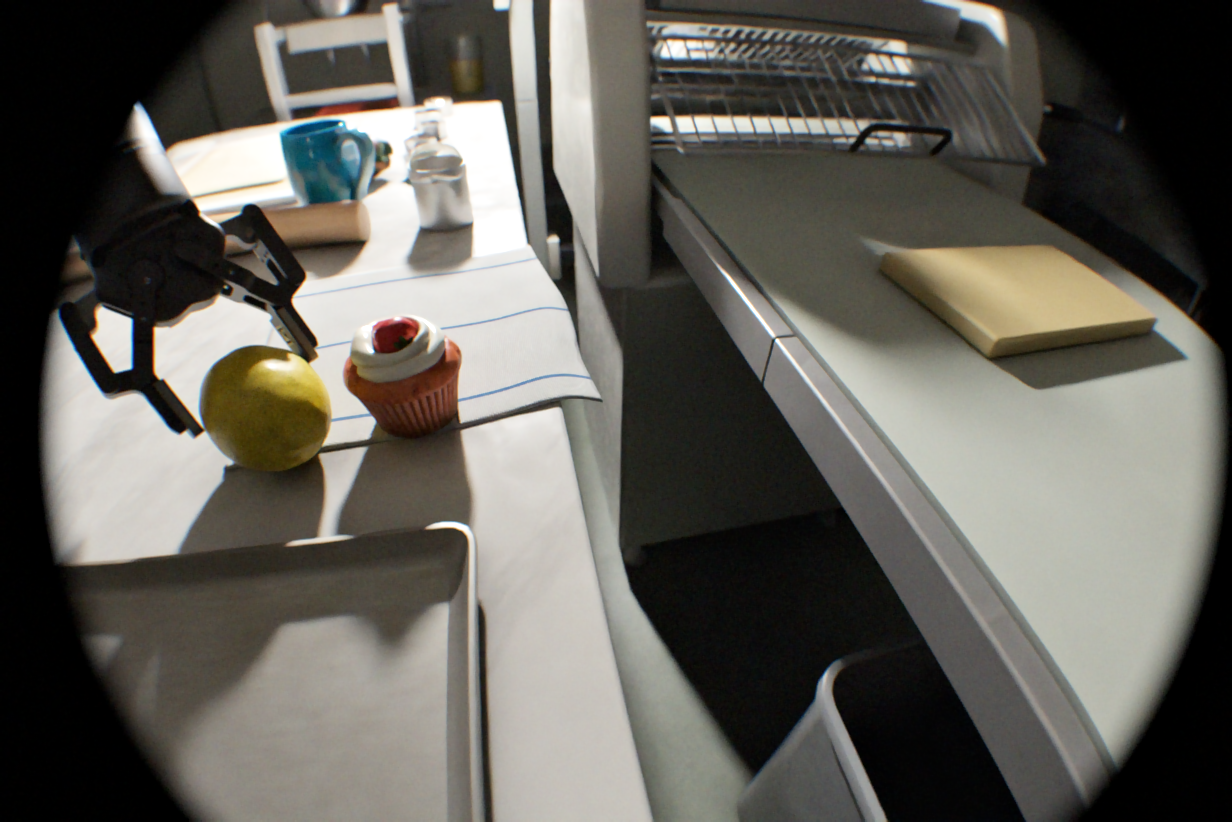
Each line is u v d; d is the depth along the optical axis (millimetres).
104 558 258
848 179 685
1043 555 251
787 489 1132
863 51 640
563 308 473
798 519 1349
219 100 2081
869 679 544
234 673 221
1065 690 204
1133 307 425
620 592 1182
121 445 324
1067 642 216
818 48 625
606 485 1199
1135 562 247
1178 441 320
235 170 722
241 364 276
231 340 419
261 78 2083
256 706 212
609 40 541
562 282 2230
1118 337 413
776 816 654
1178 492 284
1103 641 215
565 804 195
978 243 549
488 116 1010
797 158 745
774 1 621
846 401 343
